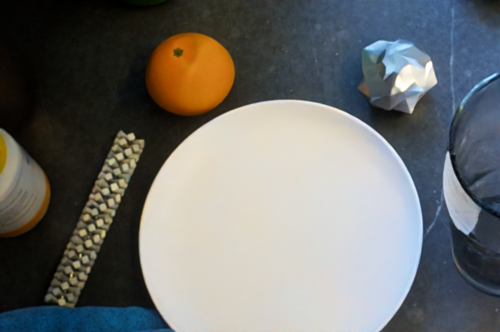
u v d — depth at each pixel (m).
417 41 0.634
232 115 0.598
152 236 0.576
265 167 0.597
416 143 0.608
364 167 0.596
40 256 0.585
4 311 0.574
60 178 0.603
